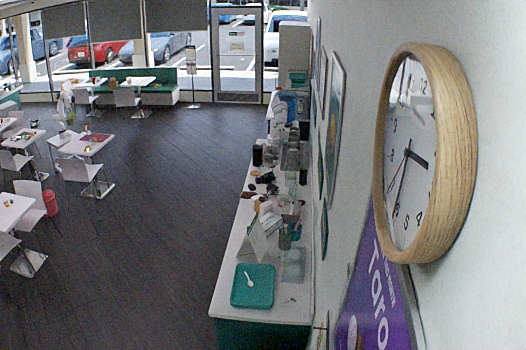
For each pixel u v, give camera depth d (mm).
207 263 3399
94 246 3534
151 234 3784
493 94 259
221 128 6471
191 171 5068
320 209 2089
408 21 513
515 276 195
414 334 350
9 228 2586
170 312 2802
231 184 4754
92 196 4393
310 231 2506
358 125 994
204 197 4473
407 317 389
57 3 7102
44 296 2770
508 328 183
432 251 337
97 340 2422
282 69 5268
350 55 1170
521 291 181
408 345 371
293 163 3291
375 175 569
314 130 3274
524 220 198
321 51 2505
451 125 293
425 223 315
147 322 2676
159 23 7104
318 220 2165
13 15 7329
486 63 270
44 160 5342
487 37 262
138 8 6994
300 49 5087
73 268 3187
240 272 2105
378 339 510
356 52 1045
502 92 243
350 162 1105
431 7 404
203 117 6982
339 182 1337
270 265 2141
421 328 354
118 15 7110
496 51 248
